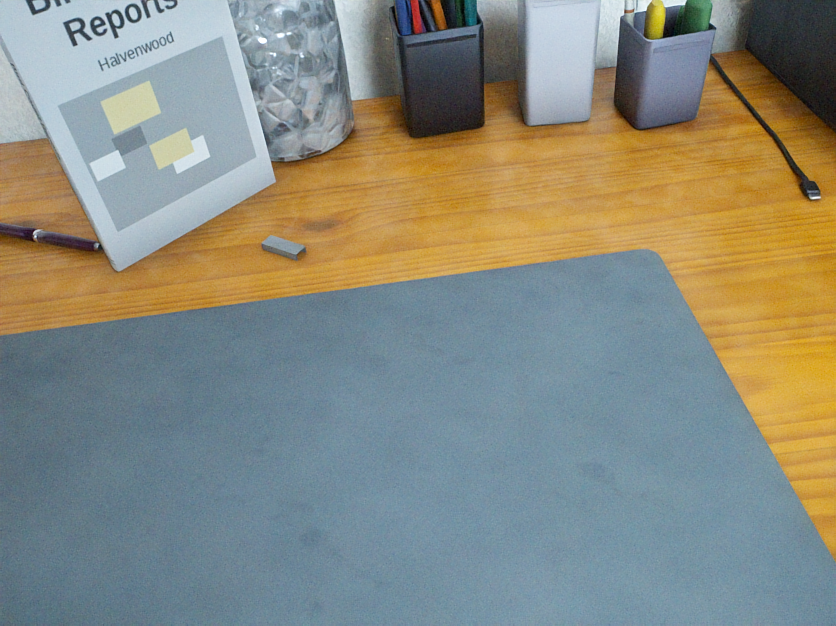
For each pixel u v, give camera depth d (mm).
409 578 372
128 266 600
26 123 805
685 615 346
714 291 514
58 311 564
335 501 410
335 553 386
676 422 429
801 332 477
